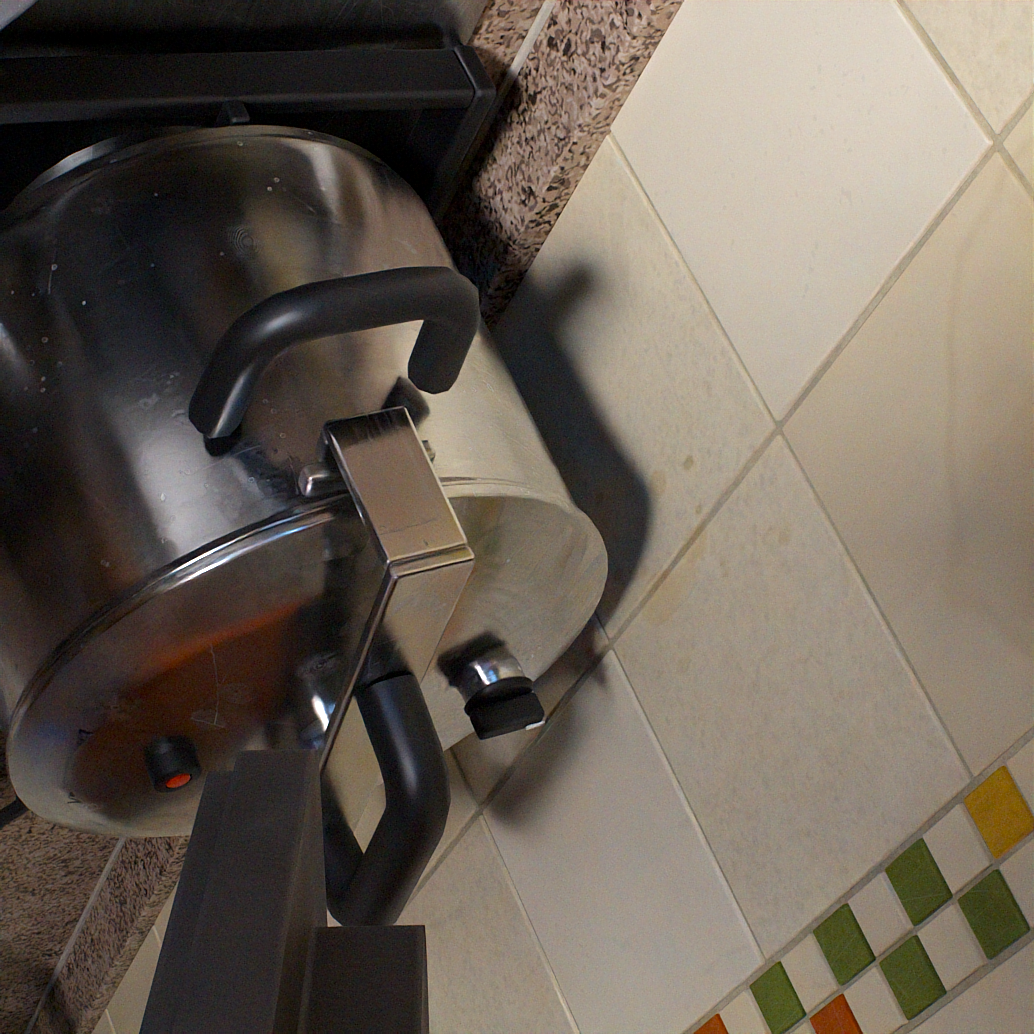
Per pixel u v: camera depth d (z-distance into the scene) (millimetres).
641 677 841
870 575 713
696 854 824
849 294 703
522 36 820
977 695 675
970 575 671
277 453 643
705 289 771
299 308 596
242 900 113
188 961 107
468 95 777
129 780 697
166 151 700
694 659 808
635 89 791
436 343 643
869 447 705
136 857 1335
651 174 790
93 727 661
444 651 704
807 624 746
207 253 679
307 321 597
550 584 707
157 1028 102
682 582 808
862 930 740
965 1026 699
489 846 965
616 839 872
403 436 628
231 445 644
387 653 641
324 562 636
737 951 808
